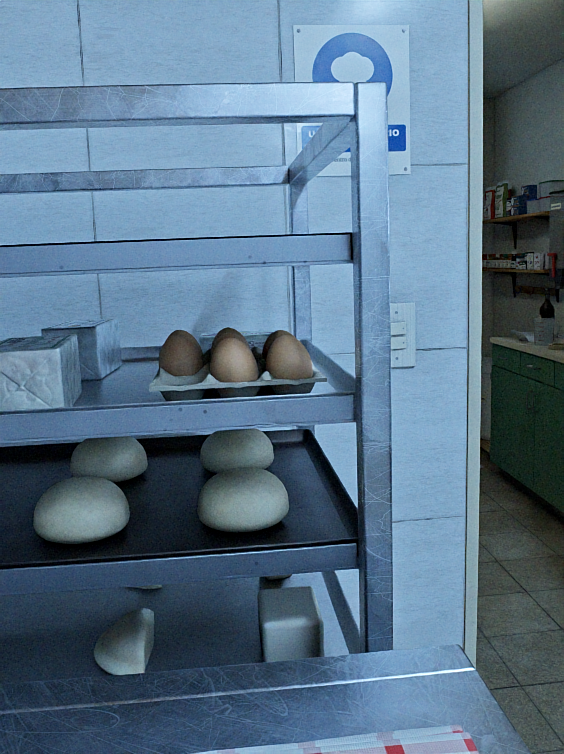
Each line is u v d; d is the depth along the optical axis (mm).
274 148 1168
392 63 1162
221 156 1161
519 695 2144
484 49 4006
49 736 396
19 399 577
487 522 3561
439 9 1157
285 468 859
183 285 1191
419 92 1177
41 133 1125
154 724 405
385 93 499
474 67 1181
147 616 710
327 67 1152
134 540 649
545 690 2163
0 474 876
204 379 599
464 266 1236
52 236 1154
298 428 989
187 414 548
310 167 770
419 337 1249
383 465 546
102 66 1118
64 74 1114
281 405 554
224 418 551
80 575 561
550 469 3514
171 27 1119
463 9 1161
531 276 4849
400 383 1260
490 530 3455
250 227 1186
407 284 1230
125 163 1147
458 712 405
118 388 729
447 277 1236
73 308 1178
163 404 552
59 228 1153
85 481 662
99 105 480
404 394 1264
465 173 1208
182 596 806
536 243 4744
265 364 641
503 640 2460
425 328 1247
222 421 552
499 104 5202
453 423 1283
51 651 696
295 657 648
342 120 513
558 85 4307
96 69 1118
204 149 1156
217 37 1128
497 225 5379
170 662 671
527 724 2007
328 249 537
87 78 1119
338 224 1200
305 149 762
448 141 1196
